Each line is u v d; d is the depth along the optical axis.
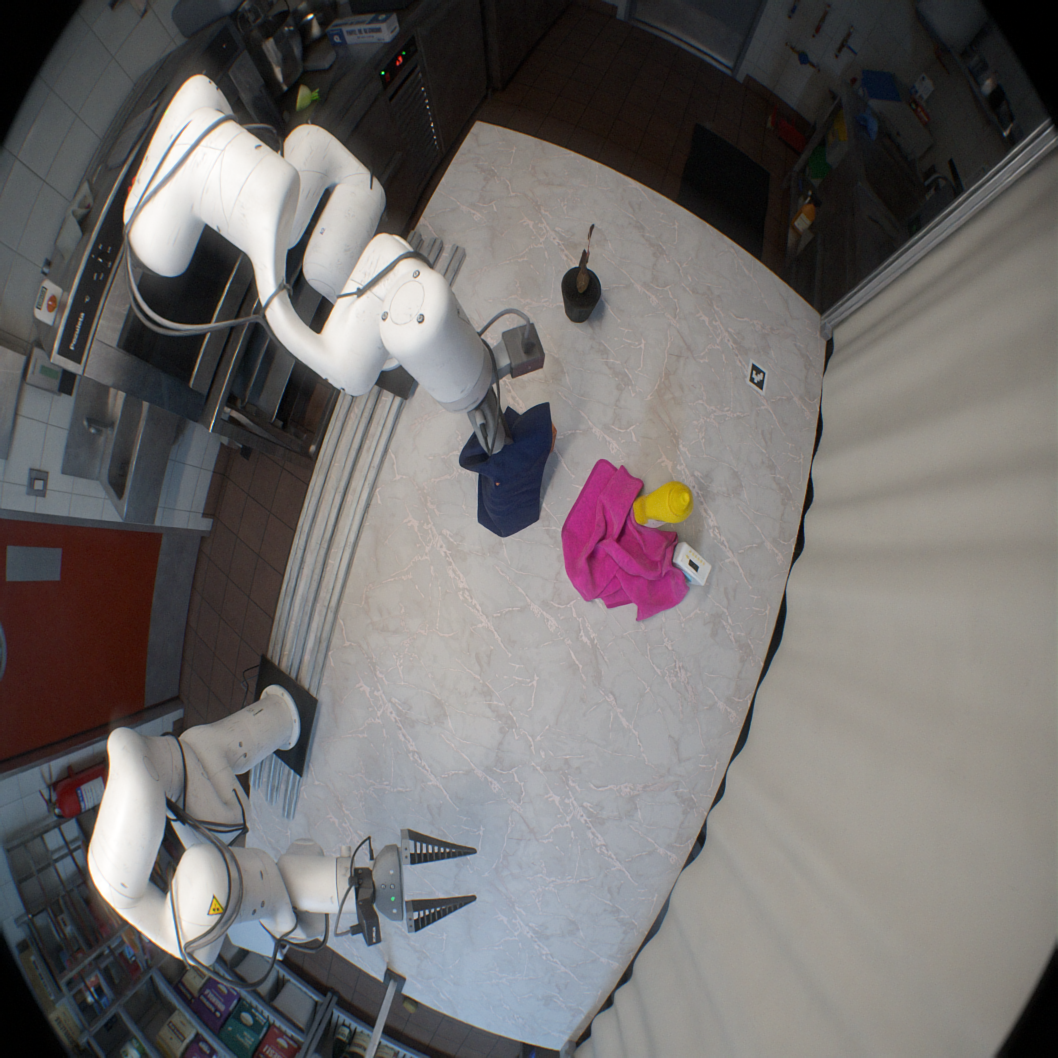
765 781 0.621
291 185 0.243
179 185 0.173
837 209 1.036
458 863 0.743
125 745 0.210
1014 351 0.183
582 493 0.764
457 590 0.760
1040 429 0.142
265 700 0.664
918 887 0.208
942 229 0.309
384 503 0.766
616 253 0.781
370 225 0.472
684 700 0.753
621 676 0.755
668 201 0.787
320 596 0.760
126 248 0.165
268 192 0.224
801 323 0.778
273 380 1.312
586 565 0.711
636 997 0.663
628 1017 0.630
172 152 0.152
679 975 0.578
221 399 0.893
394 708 0.753
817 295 1.130
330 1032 1.440
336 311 0.313
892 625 0.428
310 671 0.725
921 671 0.344
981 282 0.236
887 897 0.247
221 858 0.271
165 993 0.699
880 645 0.449
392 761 0.750
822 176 1.491
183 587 1.580
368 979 1.598
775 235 1.724
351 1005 1.586
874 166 0.923
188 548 1.569
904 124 0.759
